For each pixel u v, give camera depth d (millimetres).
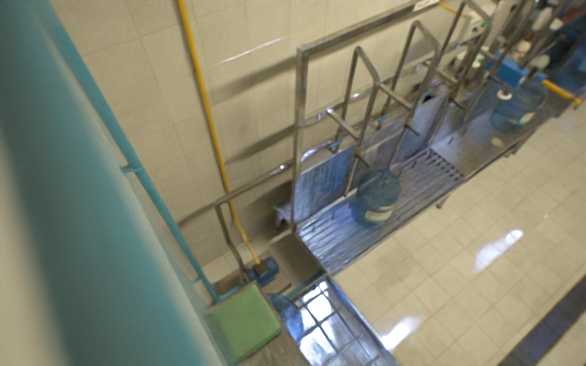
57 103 86
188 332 59
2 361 105
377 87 1207
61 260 60
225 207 2188
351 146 1969
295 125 1516
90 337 53
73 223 64
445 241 2741
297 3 1401
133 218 72
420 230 2796
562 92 2908
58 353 54
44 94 87
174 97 1368
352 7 1603
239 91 1554
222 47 1337
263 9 1326
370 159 2289
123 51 1123
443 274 2585
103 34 1051
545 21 2592
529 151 3291
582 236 2776
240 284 2301
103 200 70
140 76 1219
